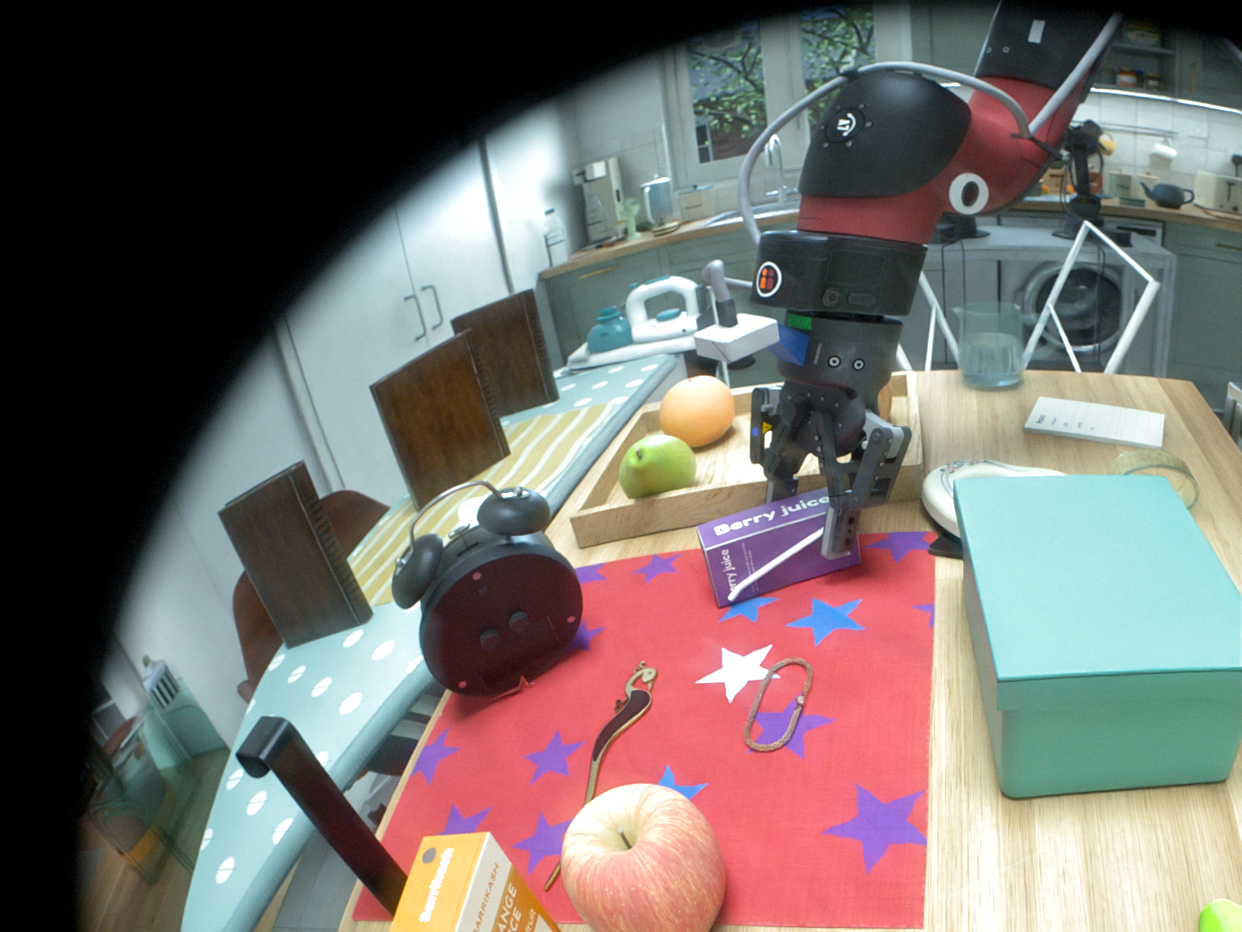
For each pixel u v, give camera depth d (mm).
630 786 341
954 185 331
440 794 434
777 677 474
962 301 2360
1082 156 1540
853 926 375
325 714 545
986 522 413
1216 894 381
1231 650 350
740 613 513
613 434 849
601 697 473
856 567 538
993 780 423
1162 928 371
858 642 489
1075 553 395
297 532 507
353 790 1623
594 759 437
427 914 258
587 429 834
